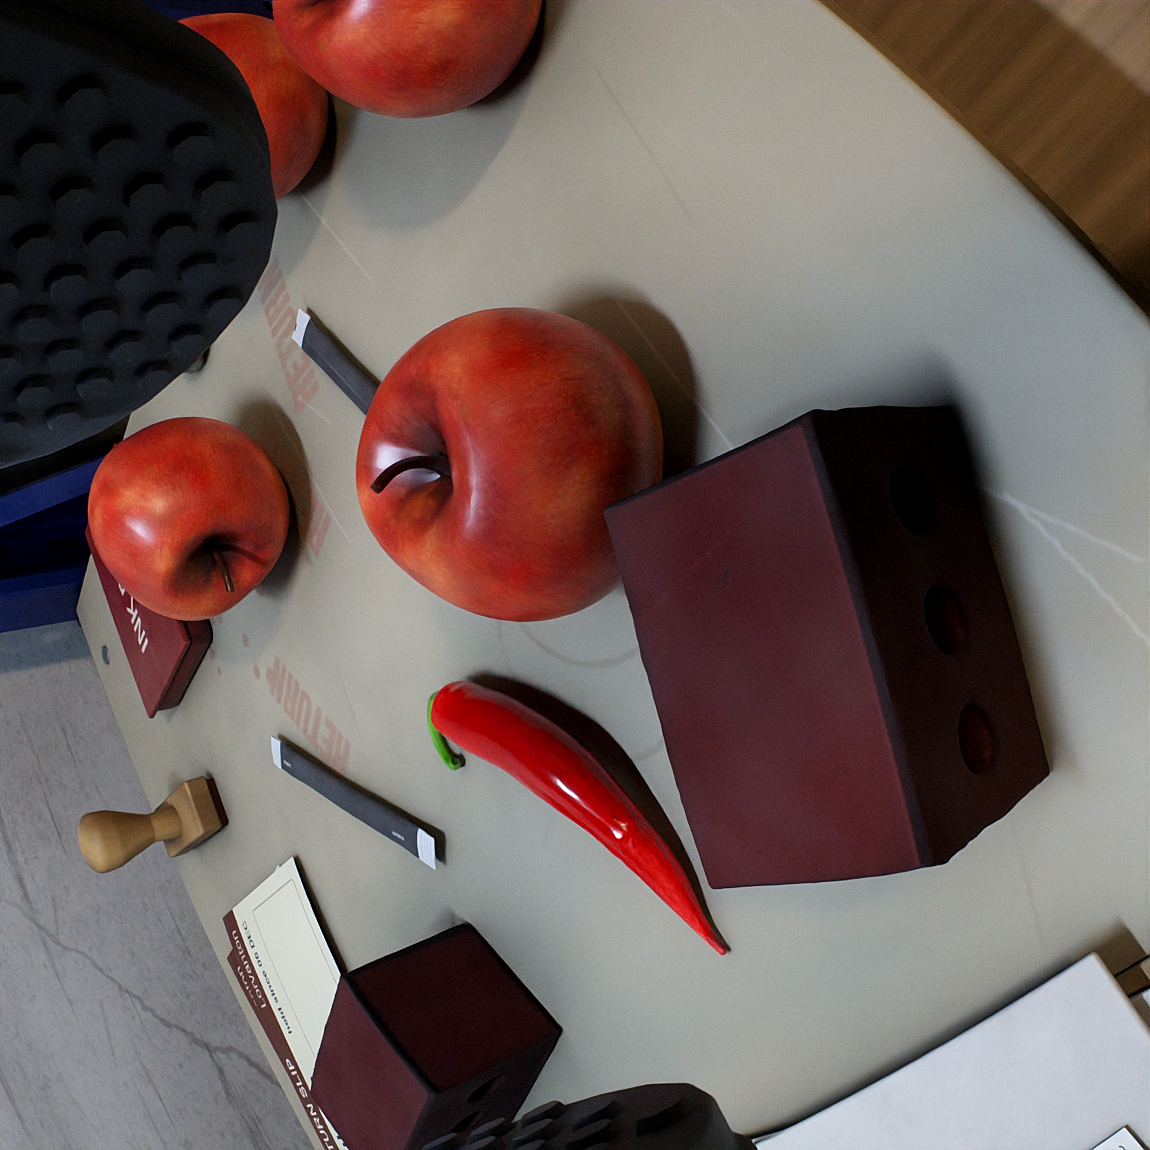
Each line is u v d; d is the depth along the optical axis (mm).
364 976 308
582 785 264
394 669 350
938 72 365
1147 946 180
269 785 433
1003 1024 189
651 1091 53
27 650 659
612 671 277
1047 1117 182
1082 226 337
